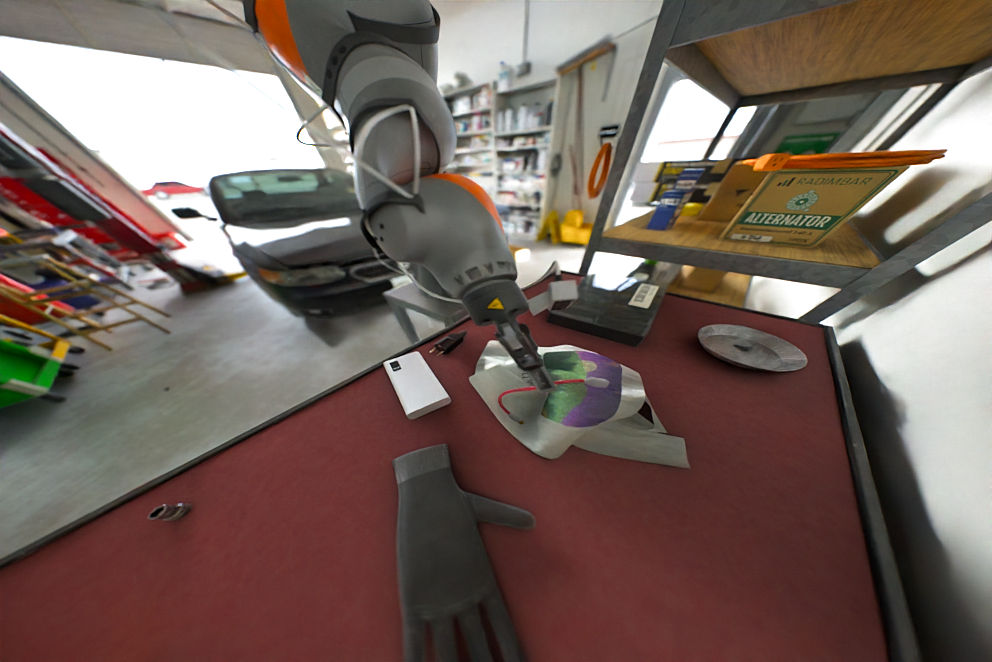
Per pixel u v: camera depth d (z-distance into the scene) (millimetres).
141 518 265
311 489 282
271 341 1935
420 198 224
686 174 691
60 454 1193
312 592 212
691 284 1253
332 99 270
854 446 292
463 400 380
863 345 450
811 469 277
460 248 246
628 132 523
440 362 457
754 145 2240
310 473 297
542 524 245
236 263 3750
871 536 225
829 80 834
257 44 4455
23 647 194
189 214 1937
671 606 197
